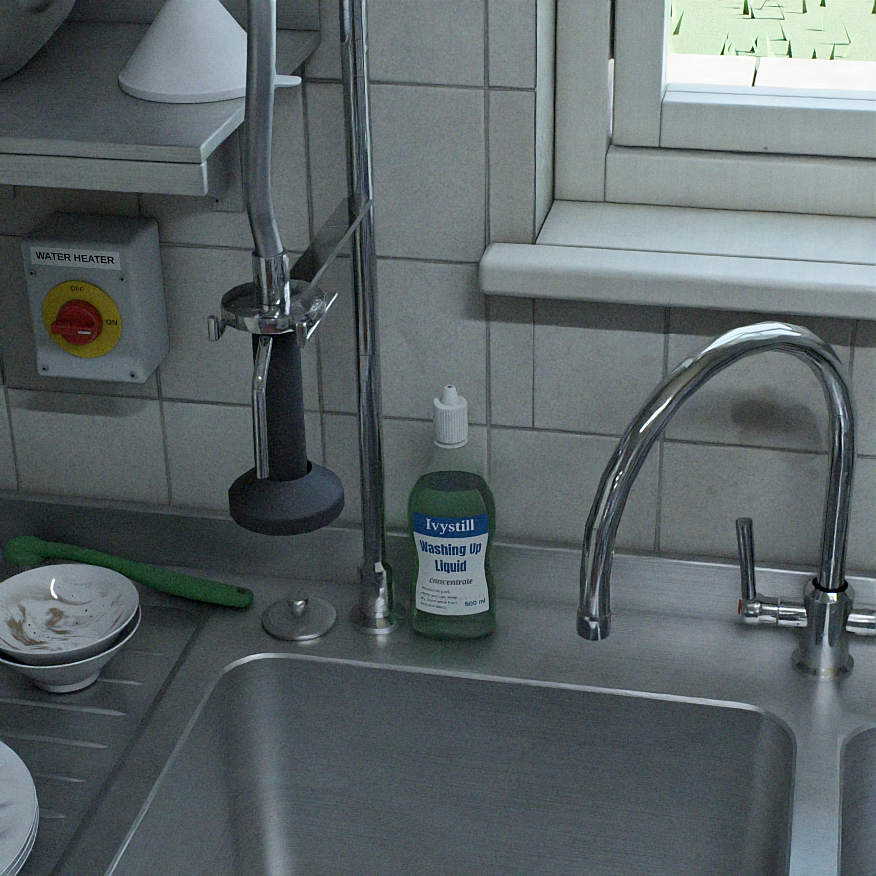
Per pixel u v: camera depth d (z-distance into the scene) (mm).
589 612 1293
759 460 1537
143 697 1530
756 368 1498
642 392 1531
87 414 1661
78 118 1242
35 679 1511
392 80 1448
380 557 1577
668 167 1537
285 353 1221
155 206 1546
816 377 1392
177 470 1669
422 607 1575
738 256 1456
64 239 1505
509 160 1459
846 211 1522
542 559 1613
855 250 1458
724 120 1522
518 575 1626
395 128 1467
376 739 1590
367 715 1581
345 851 1652
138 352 1537
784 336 1320
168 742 1463
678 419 1535
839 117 1501
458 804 1601
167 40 1275
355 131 1394
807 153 1521
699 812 1550
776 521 1561
